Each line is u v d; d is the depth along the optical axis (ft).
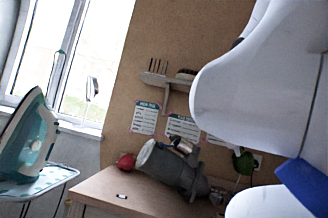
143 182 2.792
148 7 4.032
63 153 3.907
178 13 3.947
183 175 2.385
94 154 3.835
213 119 0.682
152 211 1.951
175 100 3.771
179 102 3.758
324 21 0.627
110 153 3.802
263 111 0.566
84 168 3.828
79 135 3.758
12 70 5.095
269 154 3.483
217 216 2.064
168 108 3.769
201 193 2.512
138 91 3.871
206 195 2.667
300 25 0.600
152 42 3.944
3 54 5.135
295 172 0.557
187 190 2.439
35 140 1.942
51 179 2.085
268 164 3.467
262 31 0.650
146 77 3.244
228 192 3.296
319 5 0.596
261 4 1.469
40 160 1.874
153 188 2.641
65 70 5.000
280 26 0.609
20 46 5.163
